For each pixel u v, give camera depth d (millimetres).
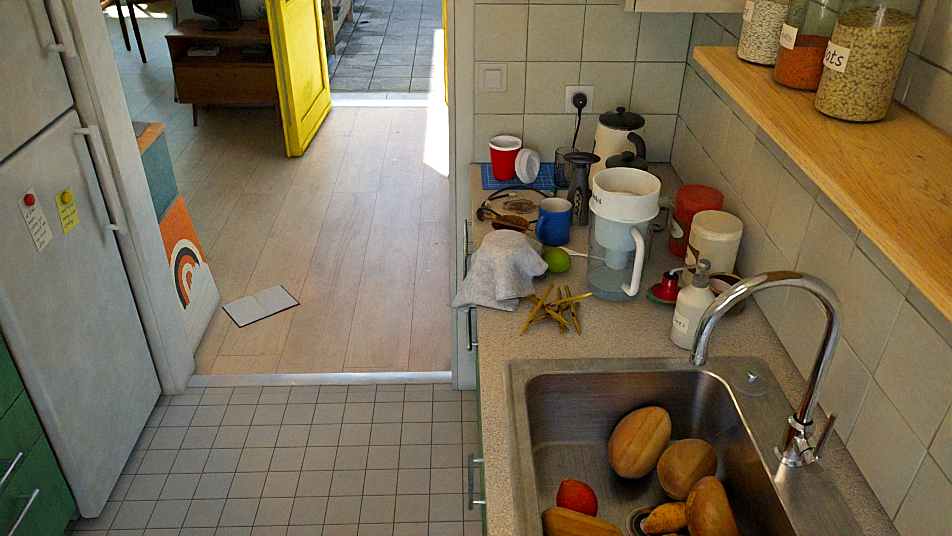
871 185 795
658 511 1225
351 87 5426
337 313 3000
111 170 2099
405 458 2337
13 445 1724
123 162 2123
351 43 6437
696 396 1377
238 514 2141
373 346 2820
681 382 1363
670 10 1385
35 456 1813
